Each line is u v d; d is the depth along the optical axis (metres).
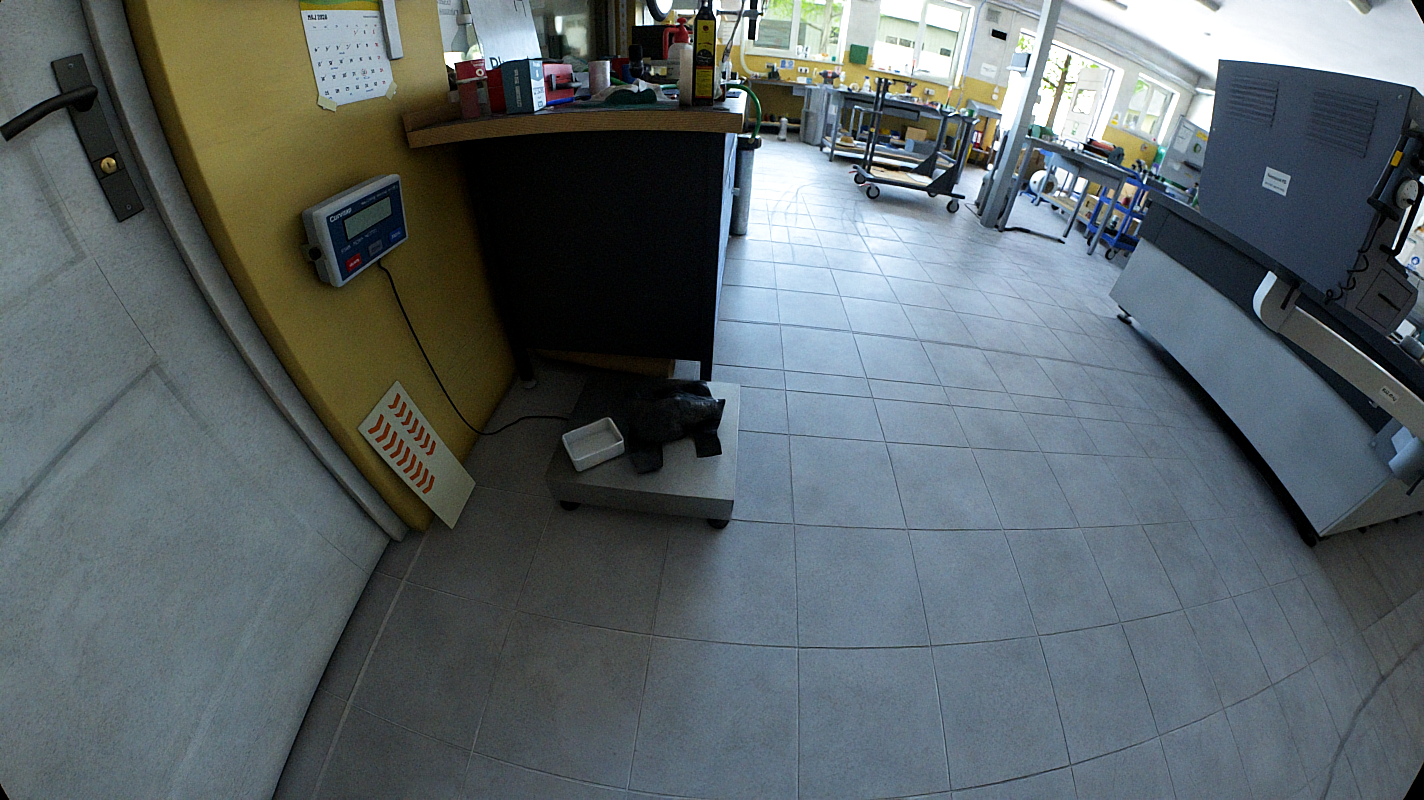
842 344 1.591
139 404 0.309
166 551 0.335
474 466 1.082
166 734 0.255
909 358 1.545
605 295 1.087
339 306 0.613
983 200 3.281
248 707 0.415
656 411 1.003
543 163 0.851
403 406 0.804
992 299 2.016
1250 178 0.563
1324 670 0.435
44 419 0.175
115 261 0.251
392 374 0.779
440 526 0.932
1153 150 5.193
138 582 0.282
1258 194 0.550
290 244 0.485
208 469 0.421
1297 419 0.839
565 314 1.138
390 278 0.722
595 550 0.926
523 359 1.252
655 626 0.801
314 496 0.647
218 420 0.440
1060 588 0.832
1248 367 1.088
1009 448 1.201
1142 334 1.929
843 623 0.811
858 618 0.818
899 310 1.828
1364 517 0.589
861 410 1.314
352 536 0.749
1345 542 0.719
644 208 0.916
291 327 0.513
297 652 0.555
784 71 5.778
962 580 0.874
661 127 0.662
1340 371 0.491
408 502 0.847
